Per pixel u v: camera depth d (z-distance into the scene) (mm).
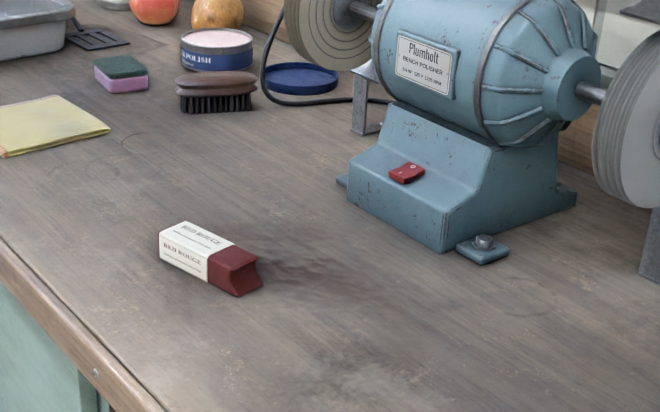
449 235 916
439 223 912
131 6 1571
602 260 928
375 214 988
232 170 1079
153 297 831
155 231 940
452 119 931
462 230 925
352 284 866
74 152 1105
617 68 1073
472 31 869
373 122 1233
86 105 1243
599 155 777
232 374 737
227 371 740
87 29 1552
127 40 1508
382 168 978
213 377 732
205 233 879
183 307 819
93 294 831
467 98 881
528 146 930
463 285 873
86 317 799
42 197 997
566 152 1131
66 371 960
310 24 1068
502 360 769
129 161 1089
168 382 724
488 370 756
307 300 838
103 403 956
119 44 1476
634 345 797
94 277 857
